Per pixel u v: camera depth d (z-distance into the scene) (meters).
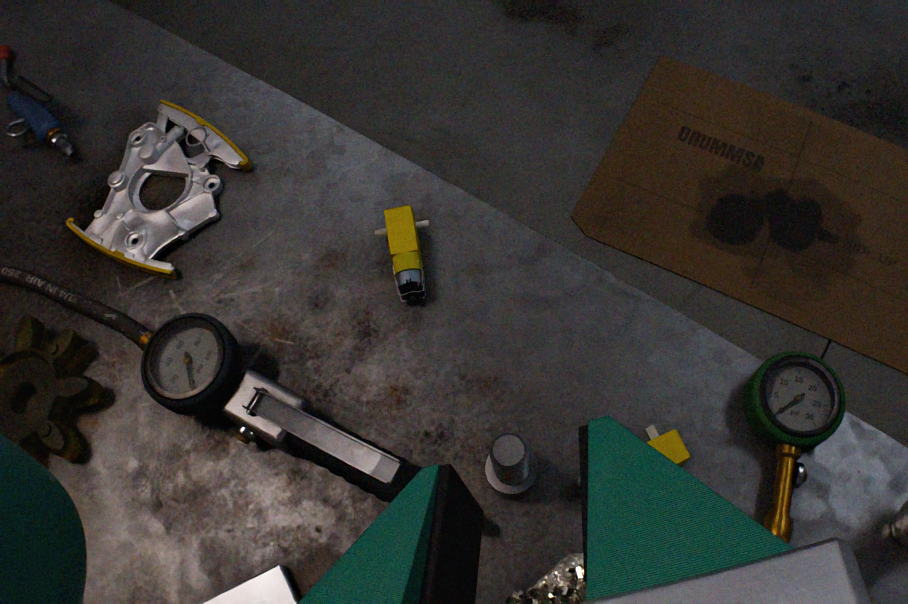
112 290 0.511
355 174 0.533
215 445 0.452
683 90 1.653
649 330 0.459
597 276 0.479
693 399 0.437
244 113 0.571
